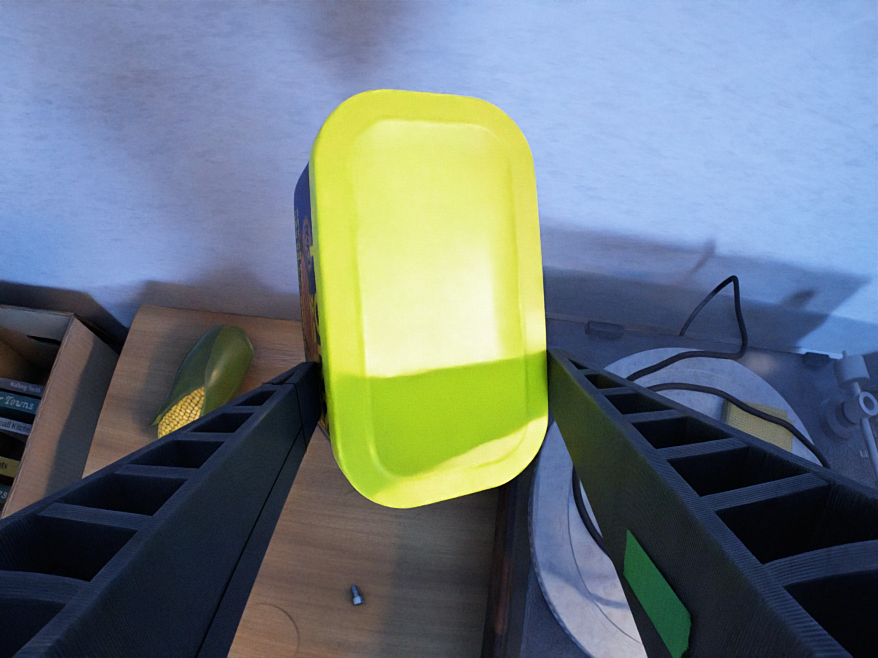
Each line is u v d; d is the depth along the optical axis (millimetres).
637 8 243
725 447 60
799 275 432
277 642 369
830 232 371
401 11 266
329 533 424
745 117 292
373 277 101
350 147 98
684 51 261
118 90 319
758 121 292
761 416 319
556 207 403
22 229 488
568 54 280
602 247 441
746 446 59
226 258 513
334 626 380
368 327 101
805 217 362
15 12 260
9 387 648
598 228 419
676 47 260
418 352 106
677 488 51
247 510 73
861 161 299
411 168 103
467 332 110
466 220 109
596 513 81
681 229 405
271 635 371
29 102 324
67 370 552
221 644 55
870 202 331
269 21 274
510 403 116
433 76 307
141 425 463
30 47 281
